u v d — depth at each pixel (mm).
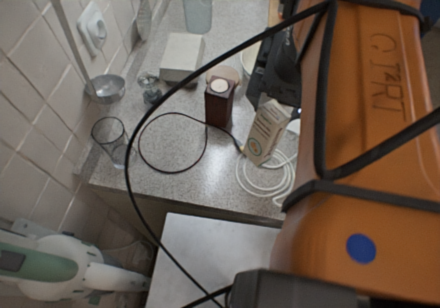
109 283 438
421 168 93
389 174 93
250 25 856
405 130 78
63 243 404
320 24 142
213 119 648
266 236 539
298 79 321
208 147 639
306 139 134
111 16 607
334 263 81
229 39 824
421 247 82
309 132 131
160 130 664
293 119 412
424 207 84
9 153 398
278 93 345
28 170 441
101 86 591
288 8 213
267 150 458
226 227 548
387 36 122
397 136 78
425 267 80
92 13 520
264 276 77
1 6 344
